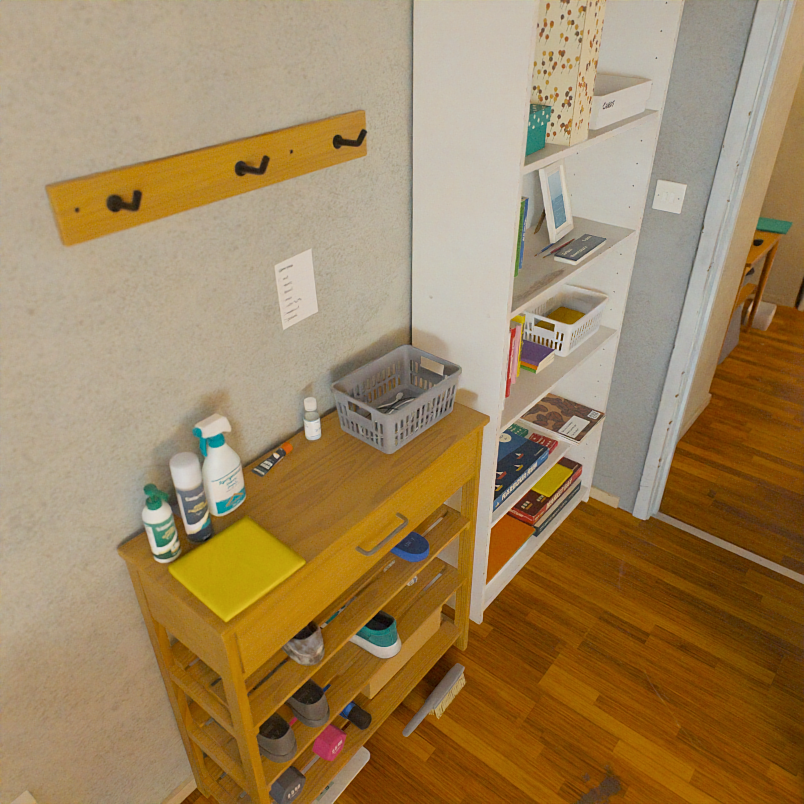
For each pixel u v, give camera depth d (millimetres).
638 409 2451
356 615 1593
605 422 2564
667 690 2043
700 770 1847
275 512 1399
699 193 2005
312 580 1336
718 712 1984
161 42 1062
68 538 1246
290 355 1535
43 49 939
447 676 2016
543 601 2318
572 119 1568
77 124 1008
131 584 1403
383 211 1612
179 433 1363
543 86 1577
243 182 1251
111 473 1269
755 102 1823
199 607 1200
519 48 1328
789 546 2523
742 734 1929
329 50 1322
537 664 2117
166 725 1648
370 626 1793
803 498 2738
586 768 1852
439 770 1849
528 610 2288
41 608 1253
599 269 2251
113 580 1363
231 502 1386
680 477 2848
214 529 1359
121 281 1150
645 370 2366
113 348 1182
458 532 1817
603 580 2393
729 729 1942
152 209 1128
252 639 1249
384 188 1586
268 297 1422
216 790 1723
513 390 2000
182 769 1760
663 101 1913
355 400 1519
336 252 1535
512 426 2407
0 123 930
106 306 1144
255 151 1247
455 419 1666
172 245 1202
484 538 2033
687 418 3095
